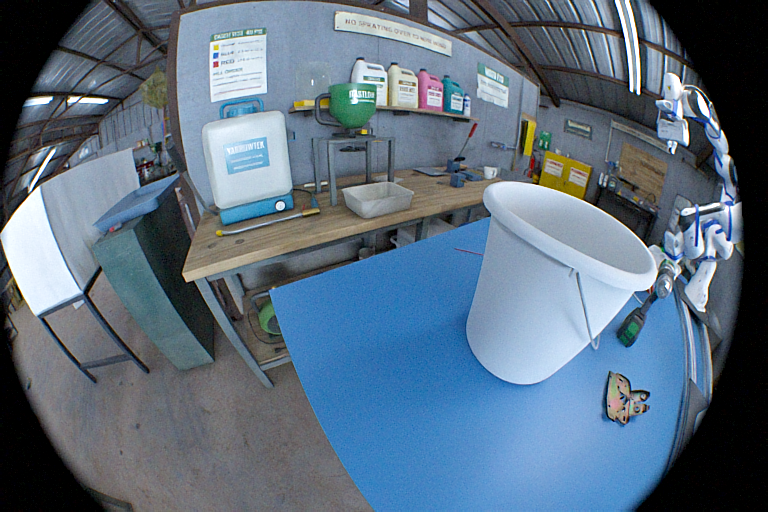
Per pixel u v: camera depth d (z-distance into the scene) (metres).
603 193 2.935
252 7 0.593
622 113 1.867
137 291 0.721
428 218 1.030
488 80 1.540
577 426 0.189
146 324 0.802
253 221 0.854
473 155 1.903
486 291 0.303
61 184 0.338
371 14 0.887
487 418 0.255
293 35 0.802
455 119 1.559
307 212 0.858
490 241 0.292
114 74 1.839
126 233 0.604
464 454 0.212
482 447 0.216
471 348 0.359
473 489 0.161
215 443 0.709
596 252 0.280
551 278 0.188
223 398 0.958
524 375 0.267
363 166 1.435
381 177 1.325
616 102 1.768
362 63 0.959
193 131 0.823
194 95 0.730
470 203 1.100
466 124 1.679
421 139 1.545
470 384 0.312
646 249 0.155
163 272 0.858
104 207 0.813
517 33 1.830
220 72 0.736
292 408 0.984
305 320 0.439
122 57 1.556
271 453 0.744
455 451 0.219
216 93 0.786
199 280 0.621
